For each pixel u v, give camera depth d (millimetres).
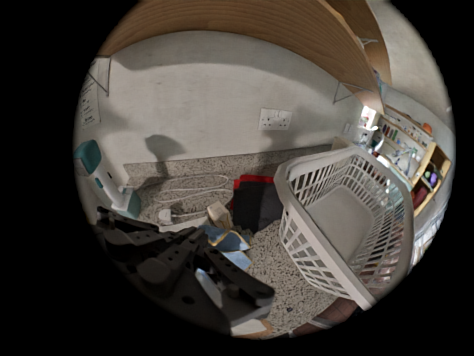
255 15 112
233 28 167
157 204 212
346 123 721
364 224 253
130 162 214
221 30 172
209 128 335
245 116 371
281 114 417
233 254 160
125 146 182
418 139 581
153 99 194
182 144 315
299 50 264
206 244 69
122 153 179
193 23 107
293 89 388
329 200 376
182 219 216
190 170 362
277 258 185
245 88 317
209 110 305
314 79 398
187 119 285
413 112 647
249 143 439
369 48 251
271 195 346
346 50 148
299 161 204
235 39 212
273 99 379
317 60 301
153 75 158
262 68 300
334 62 254
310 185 263
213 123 333
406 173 752
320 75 397
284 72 335
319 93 452
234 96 317
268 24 145
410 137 802
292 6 71
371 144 1668
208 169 398
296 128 507
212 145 372
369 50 268
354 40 96
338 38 119
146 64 123
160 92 198
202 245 59
